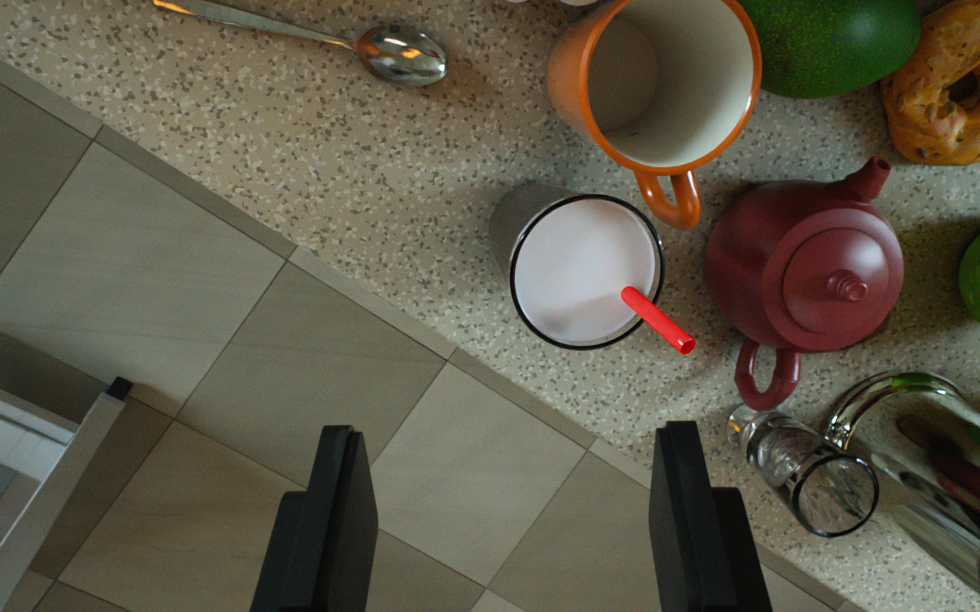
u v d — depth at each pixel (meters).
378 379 1.454
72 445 1.148
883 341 0.550
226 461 1.442
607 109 0.475
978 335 0.561
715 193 0.505
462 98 0.465
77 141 1.282
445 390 1.482
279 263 1.376
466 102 0.466
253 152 0.452
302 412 1.444
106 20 0.426
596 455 1.568
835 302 0.457
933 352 0.558
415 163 0.469
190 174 0.450
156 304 1.358
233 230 1.351
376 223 0.473
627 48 0.468
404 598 1.566
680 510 0.153
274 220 0.463
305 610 0.141
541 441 1.540
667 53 0.460
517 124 0.474
